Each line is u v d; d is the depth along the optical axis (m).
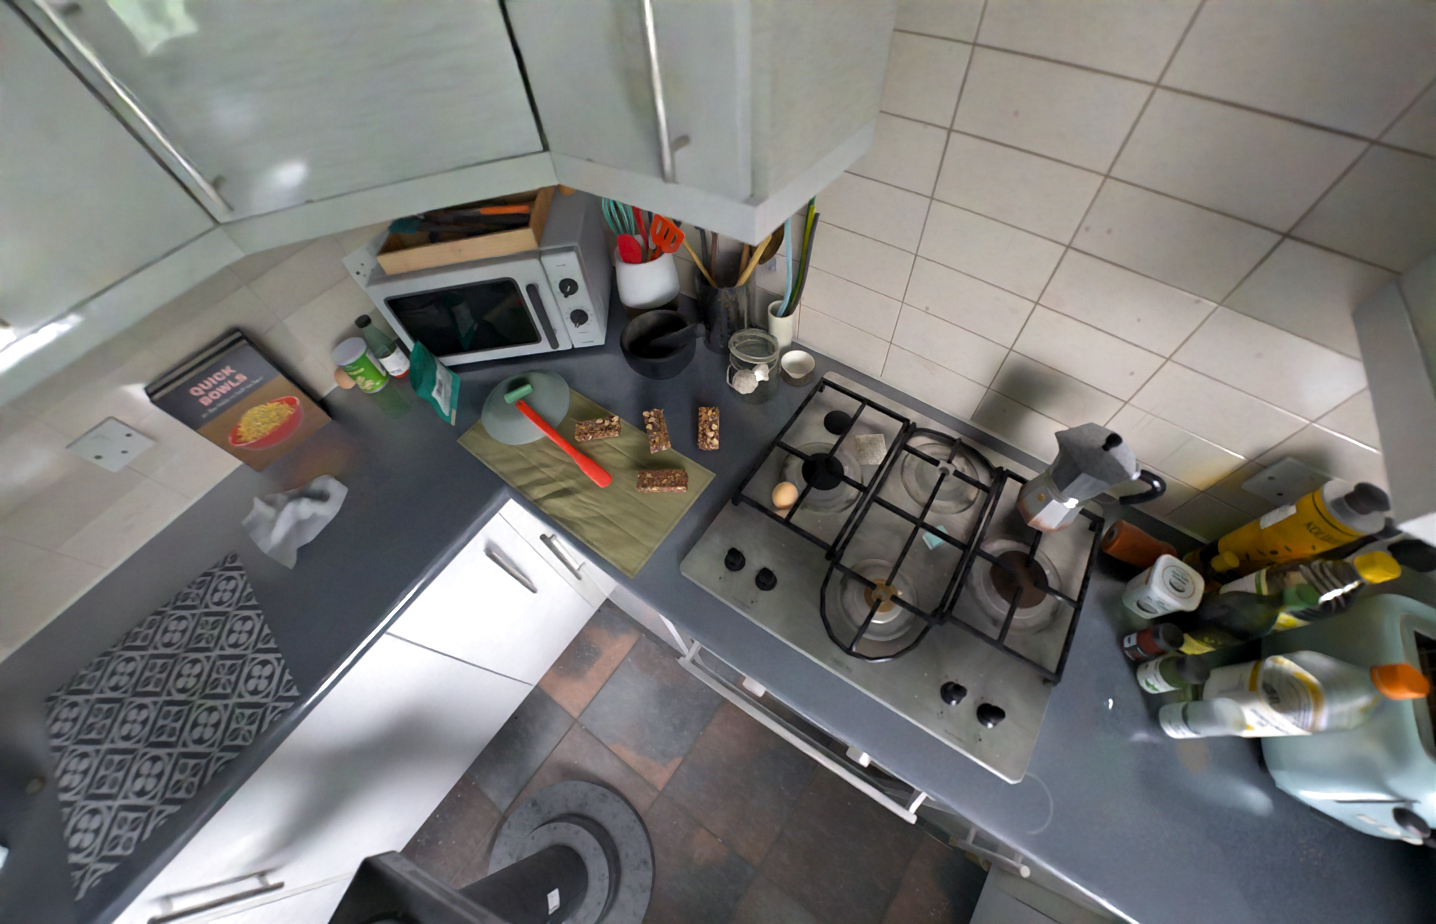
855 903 1.151
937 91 0.545
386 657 0.808
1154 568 0.649
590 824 1.208
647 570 0.784
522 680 1.296
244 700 0.670
